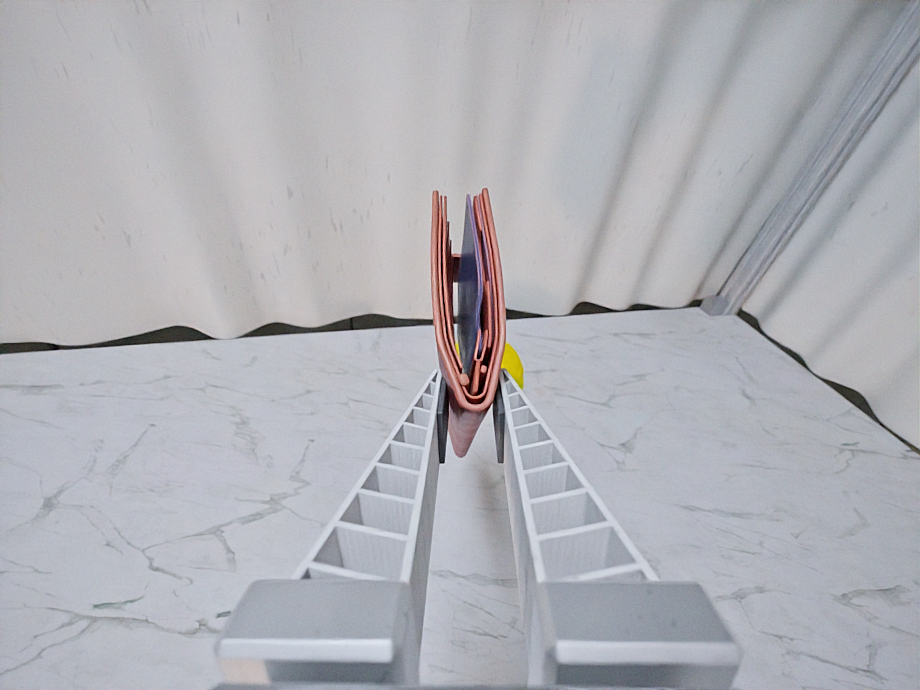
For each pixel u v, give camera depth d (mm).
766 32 465
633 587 60
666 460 449
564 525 88
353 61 385
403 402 468
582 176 507
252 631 55
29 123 349
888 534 410
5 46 318
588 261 608
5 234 383
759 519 405
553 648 53
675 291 694
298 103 388
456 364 129
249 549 326
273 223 451
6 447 368
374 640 54
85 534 320
